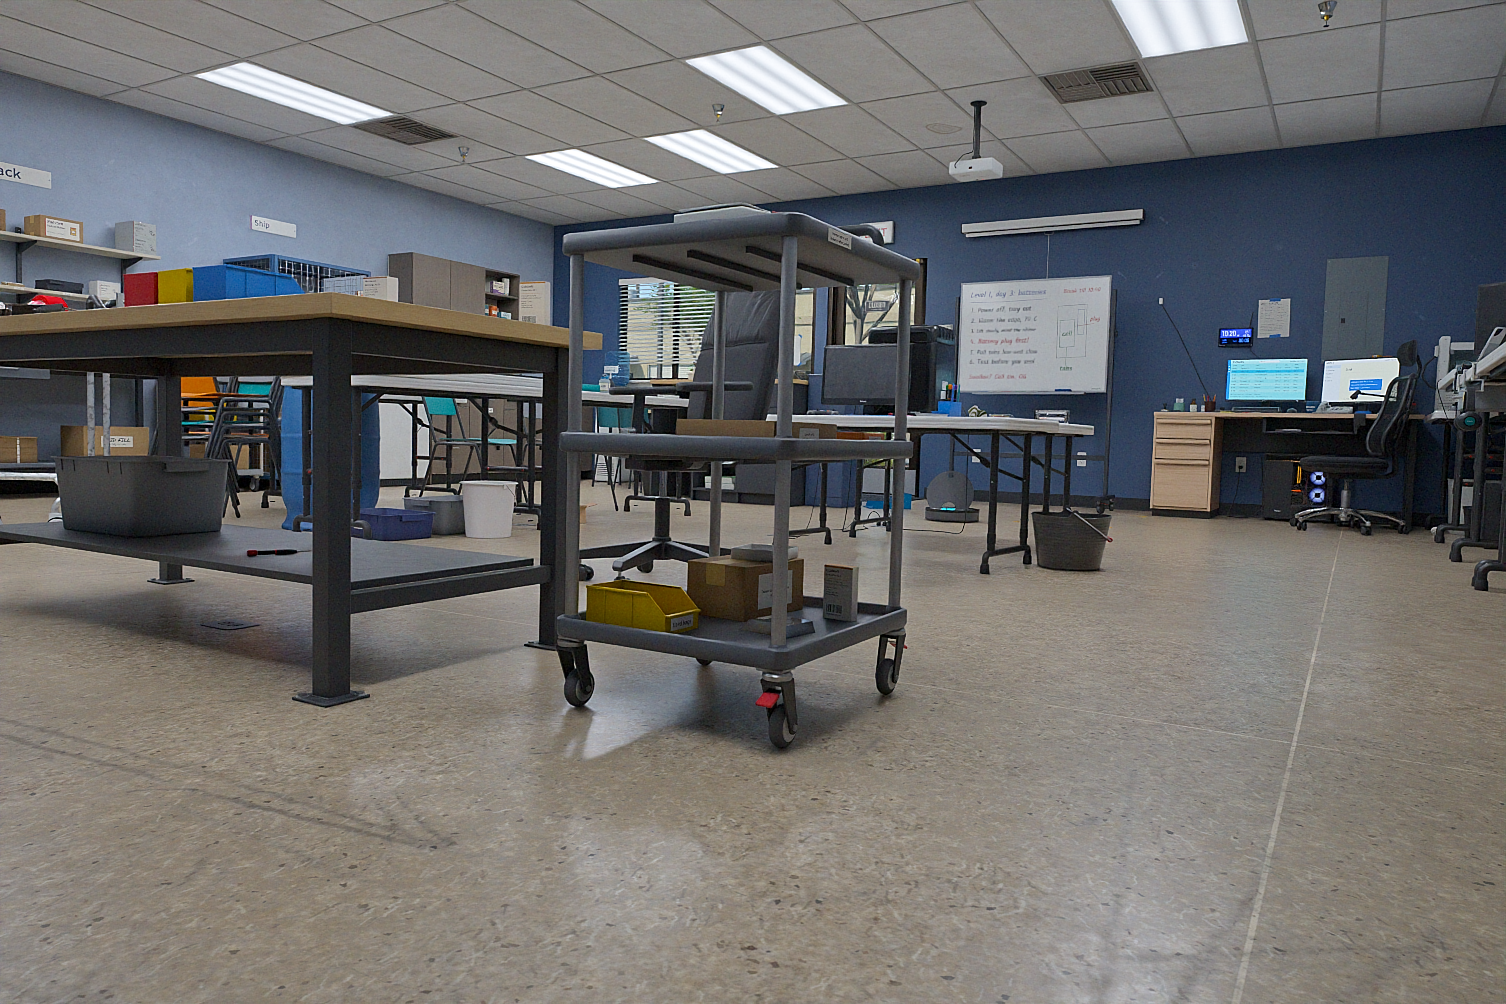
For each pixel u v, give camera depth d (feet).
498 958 3.343
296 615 9.222
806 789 5.023
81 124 23.503
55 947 3.338
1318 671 8.015
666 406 20.588
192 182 25.779
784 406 5.466
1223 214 25.989
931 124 24.162
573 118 24.429
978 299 27.716
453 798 4.775
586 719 6.141
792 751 5.624
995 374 27.558
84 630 8.328
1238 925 3.712
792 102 22.810
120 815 4.464
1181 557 16.016
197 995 3.081
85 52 20.886
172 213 25.392
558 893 3.824
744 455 5.541
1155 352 26.941
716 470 7.625
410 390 15.036
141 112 24.627
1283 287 25.367
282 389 17.603
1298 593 12.343
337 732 5.750
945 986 3.244
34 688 6.511
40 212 22.878
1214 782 5.291
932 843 4.392
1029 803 4.911
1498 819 4.862
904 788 5.075
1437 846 4.508
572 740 5.717
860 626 6.293
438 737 5.707
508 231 35.287
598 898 3.791
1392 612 11.069
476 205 33.966
